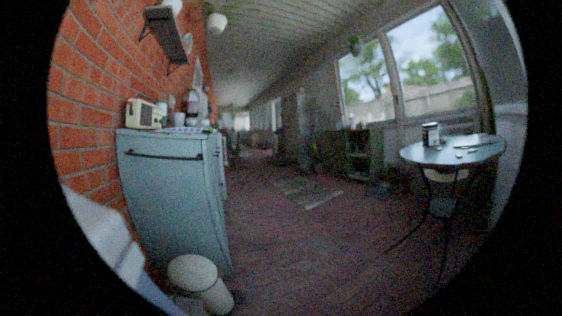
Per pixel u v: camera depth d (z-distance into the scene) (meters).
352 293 0.217
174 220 0.351
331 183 1.897
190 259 0.244
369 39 2.043
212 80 4.901
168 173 0.398
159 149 0.400
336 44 2.687
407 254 0.326
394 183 1.405
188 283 0.128
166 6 0.442
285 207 1.313
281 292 0.291
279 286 0.335
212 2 1.621
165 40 0.686
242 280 0.355
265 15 2.098
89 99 0.155
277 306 0.192
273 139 4.827
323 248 0.643
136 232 0.220
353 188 1.592
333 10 1.983
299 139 3.200
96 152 0.168
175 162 0.422
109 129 0.267
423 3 1.027
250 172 2.666
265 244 0.718
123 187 0.269
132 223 0.228
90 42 0.117
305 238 0.781
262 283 0.351
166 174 0.393
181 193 0.403
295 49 3.293
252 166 3.158
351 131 1.910
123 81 0.364
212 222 0.425
